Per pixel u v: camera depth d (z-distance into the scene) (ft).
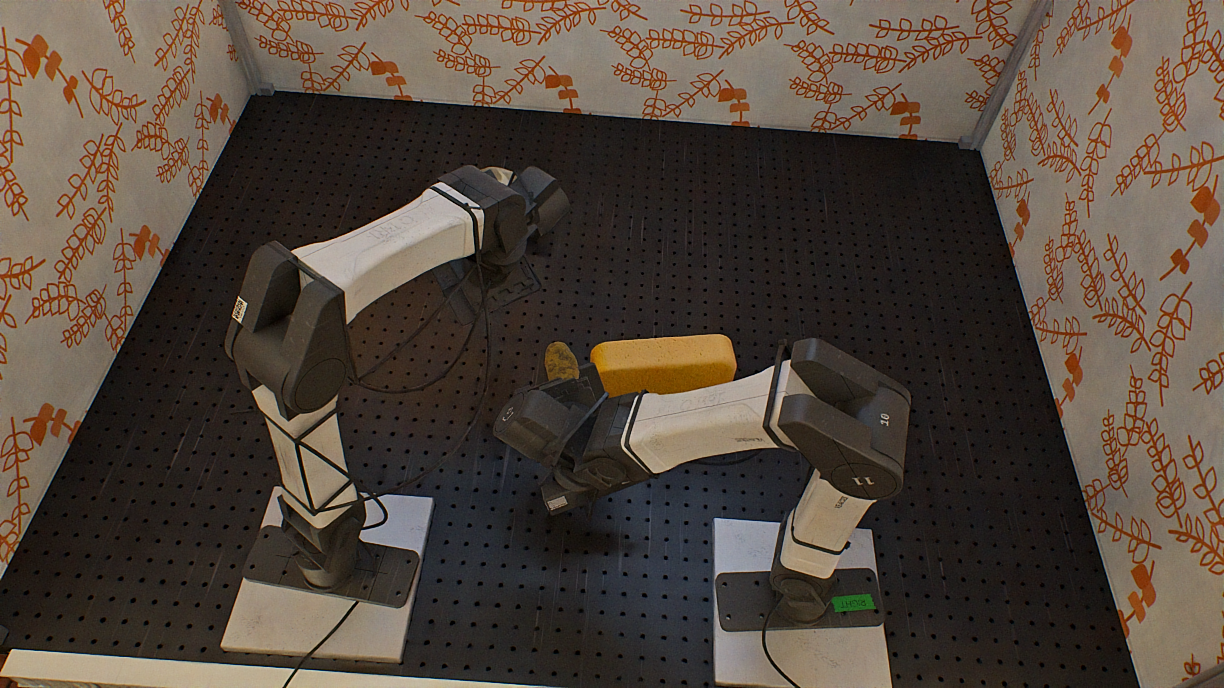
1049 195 4.359
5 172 3.229
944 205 4.960
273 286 2.391
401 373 4.053
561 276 4.475
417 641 3.305
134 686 3.190
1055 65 4.397
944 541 3.676
